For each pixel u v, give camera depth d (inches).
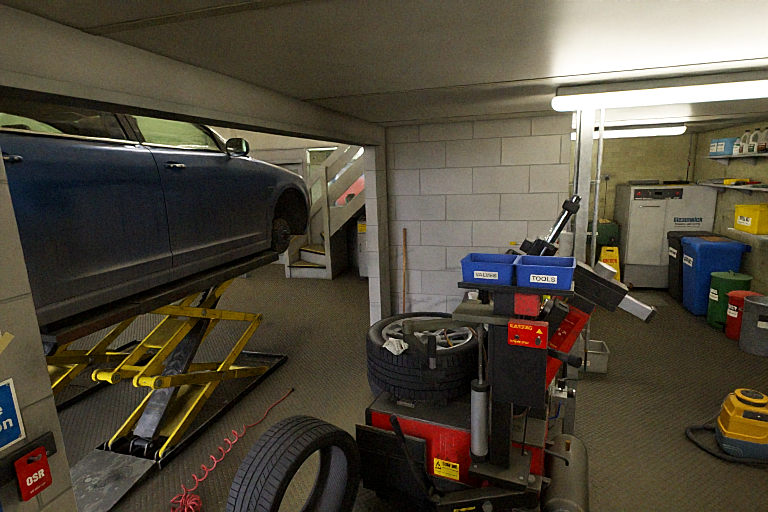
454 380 81.40
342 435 79.53
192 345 125.19
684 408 122.71
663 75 74.64
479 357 70.51
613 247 237.86
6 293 32.06
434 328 72.74
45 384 34.96
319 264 292.56
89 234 85.88
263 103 73.07
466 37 48.82
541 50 55.51
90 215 85.98
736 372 142.24
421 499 88.05
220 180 125.14
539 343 59.06
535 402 65.59
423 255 149.54
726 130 209.11
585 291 75.60
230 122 63.35
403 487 86.66
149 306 99.91
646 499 90.18
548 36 49.56
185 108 54.00
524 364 65.10
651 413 120.85
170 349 114.66
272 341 182.89
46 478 34.09
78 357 138.90
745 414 99.38
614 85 79.40
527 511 74.66
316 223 320.10
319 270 287.37
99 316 90.04
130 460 104.72
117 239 92.25
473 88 80.47
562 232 92.34
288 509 90.95
